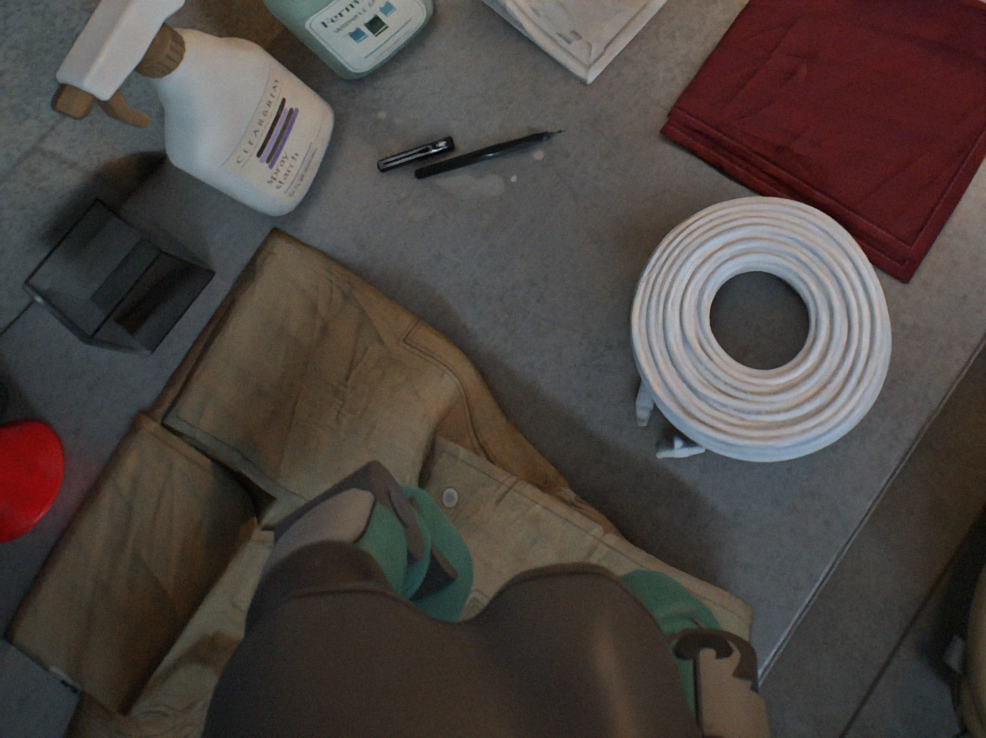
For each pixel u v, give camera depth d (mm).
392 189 837
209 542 747
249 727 156
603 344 755
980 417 1506
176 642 677
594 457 726
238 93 731
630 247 779
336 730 151
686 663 225
